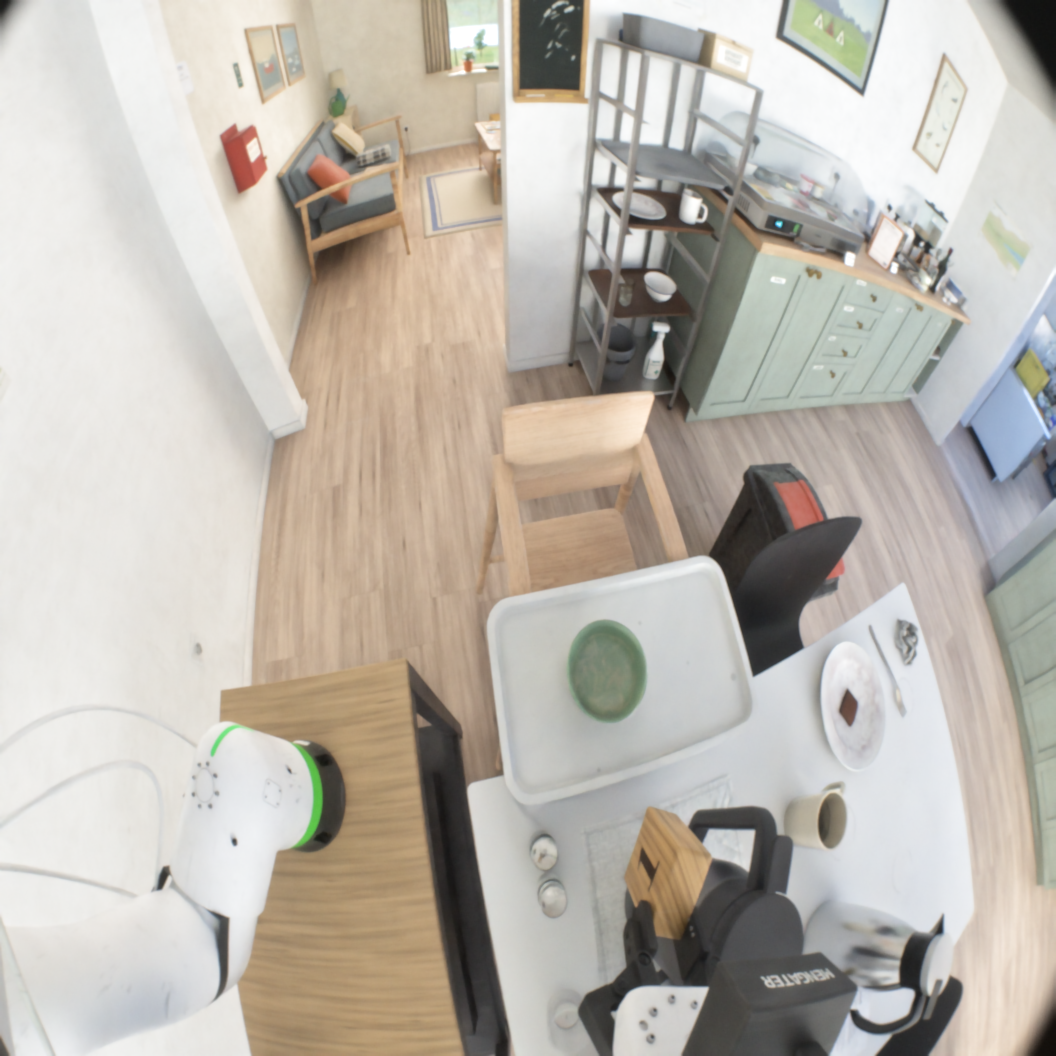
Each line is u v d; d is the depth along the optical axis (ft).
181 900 0.818
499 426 5.934
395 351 6.781
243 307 4.171
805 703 1.849
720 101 3.228
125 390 2.479
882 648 1.924
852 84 2.434
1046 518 2.692
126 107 1.581
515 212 4.361
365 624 4.716
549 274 5.178
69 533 1.762
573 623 1.984
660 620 1.974
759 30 2.341
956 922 0.946
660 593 2.034
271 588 4.924
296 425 5.988
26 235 0.914
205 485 3.936
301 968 1.360
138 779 2.121
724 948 0.746
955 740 3.392
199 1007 0.643
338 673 2.019
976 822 2.667
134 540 2.598
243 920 0.970
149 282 2.695
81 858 1.254
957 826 1.264
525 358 6.305
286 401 5.603
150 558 2.818
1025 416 3.947
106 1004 0.312
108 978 0.364
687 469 5.579
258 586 4.938
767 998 0.261
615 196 3.962
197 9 2.084
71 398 1.755
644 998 0.451
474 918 3.013
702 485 5.461
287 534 5.268
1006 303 2.851
